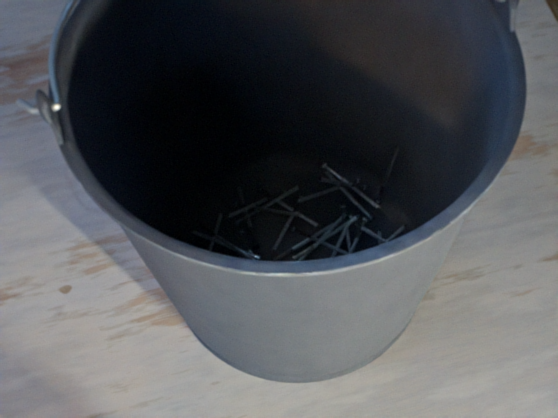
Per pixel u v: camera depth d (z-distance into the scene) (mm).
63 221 676
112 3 440
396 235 637
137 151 535
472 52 458
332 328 471
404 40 514
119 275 655
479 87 462
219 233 662
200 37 523
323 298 413
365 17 517
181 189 629
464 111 495
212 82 567
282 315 437
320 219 667
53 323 638
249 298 414
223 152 645
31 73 740
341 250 632
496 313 642
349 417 607
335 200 674
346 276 387
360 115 612
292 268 359
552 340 632
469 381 619
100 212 679
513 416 607
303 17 531
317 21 533
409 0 482
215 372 622
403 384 618
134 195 536
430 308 643
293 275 359
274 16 529
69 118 398
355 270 383
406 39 512
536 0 777
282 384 618
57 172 696
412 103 558
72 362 625
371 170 667
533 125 716
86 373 621
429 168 585
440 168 564
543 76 738
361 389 616
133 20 465
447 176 553
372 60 551
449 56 486
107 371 622
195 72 547
